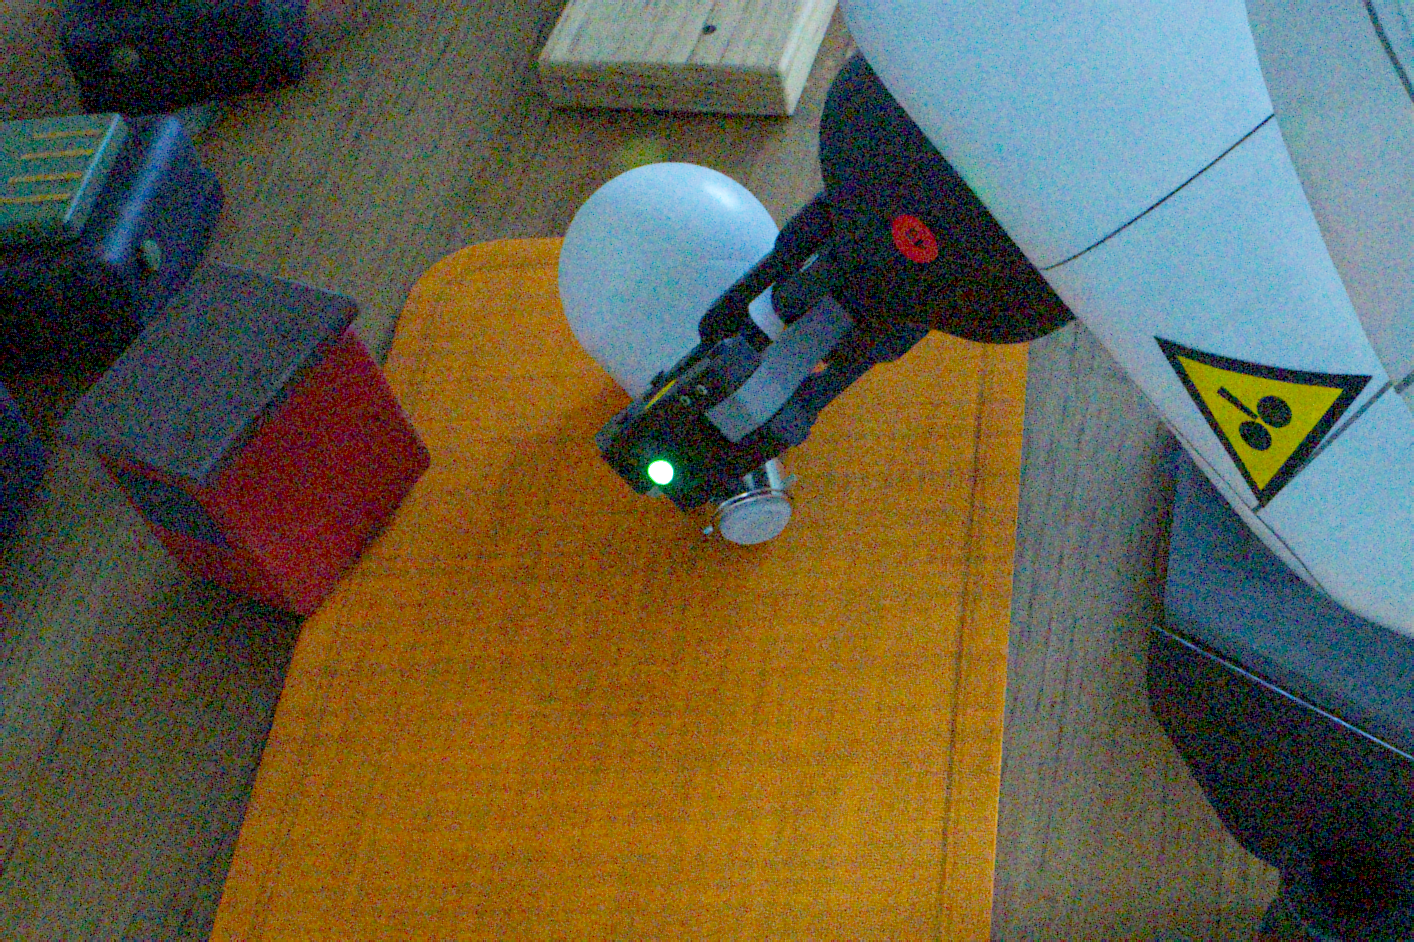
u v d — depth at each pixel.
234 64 0.649
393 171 0.634
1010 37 0.281
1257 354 0.300
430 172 0.633
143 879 0.484
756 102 0.638
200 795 0.498
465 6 0.683
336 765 0.498
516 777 0.495
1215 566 0.512
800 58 0.643
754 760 0.497
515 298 0.593
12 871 0.486
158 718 0.512
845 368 0.485
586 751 0.499
